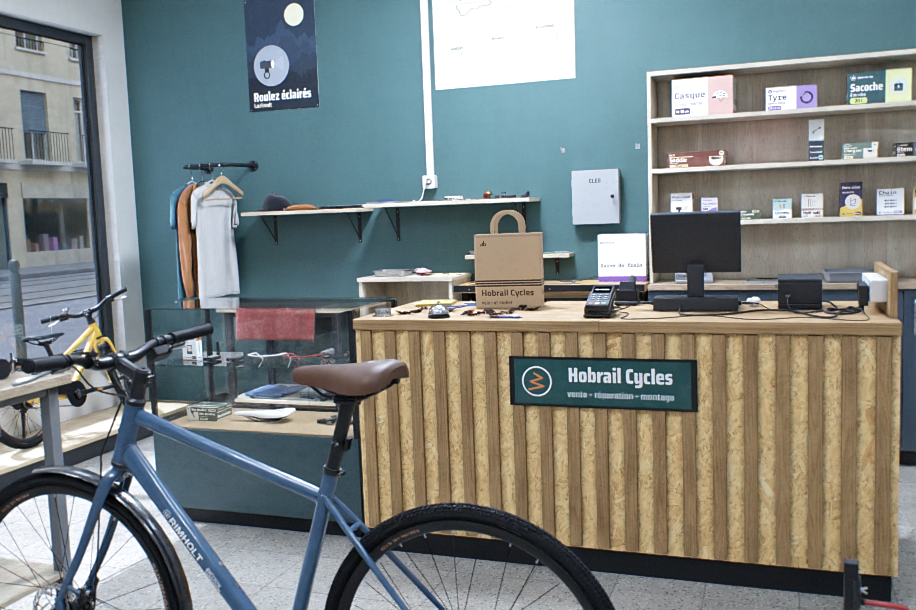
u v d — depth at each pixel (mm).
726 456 3030
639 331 3079
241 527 3860
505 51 5164
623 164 5006
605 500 3185
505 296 3614
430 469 3424
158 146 6043
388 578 3261
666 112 4891
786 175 4717
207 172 5926
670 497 3122
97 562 2195
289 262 5794
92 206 5954
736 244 3253
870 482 2896
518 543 1855
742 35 4727
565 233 5159
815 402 2912
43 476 2260
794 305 3224
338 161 5600
